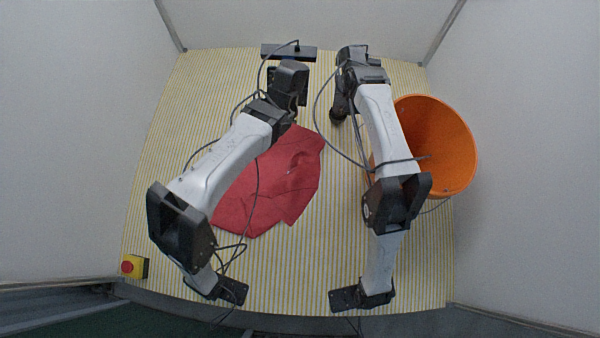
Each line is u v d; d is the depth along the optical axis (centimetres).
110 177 57.9
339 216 67.9
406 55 88.1
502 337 119.1
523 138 40.5
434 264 62.8
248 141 34.1
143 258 57.8
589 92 23.2
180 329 107.5
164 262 61.1
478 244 53.7
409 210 35.9
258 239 65.0
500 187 47.9
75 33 36.6
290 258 63.4
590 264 21.4
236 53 90.1
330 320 130.5
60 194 39.0
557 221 29.7
